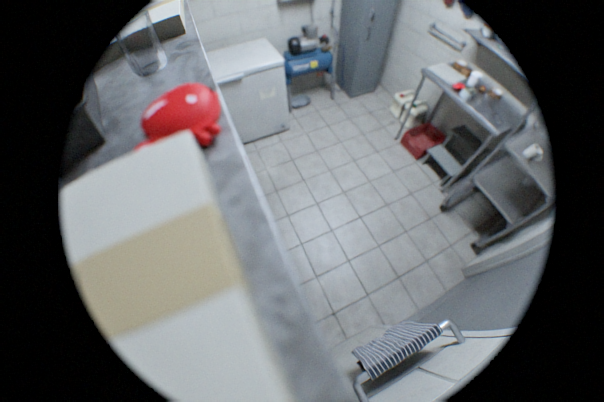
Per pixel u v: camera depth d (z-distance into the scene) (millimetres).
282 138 2489
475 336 508
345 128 2564
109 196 167
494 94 1508
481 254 1734
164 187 171
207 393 102
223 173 227
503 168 1616
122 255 141
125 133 263
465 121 2049
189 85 249
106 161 239
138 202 164
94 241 147
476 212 1990
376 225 1939
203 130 241
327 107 2761
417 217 1974
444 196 2086
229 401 101
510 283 910
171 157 187
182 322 122
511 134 1133
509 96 1537
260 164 2300
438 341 637
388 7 1961
